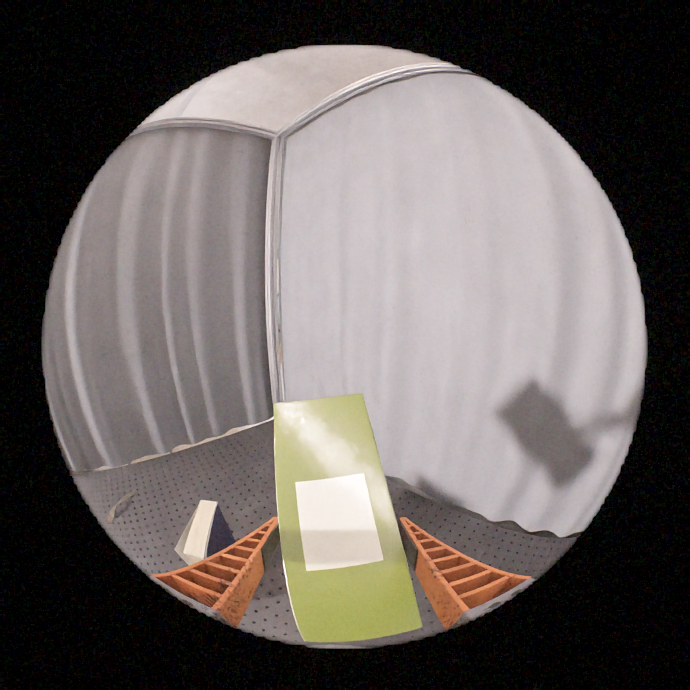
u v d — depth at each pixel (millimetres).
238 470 601
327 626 64
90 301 402
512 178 296
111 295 460
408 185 440
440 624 159
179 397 648
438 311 454
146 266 527
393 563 96
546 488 318
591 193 178
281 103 1049
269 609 218
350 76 791
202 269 647
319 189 618
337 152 555
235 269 727
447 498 485
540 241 293
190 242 601
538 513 318
